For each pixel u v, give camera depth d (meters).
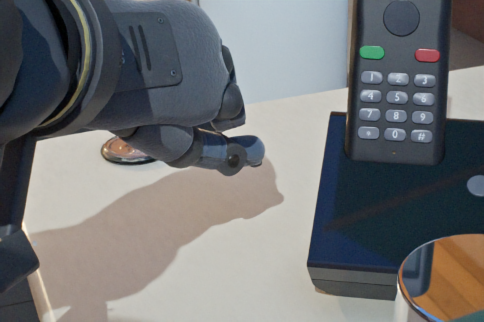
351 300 0.411
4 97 0.280
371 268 0.389
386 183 0.420
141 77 0.366
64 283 0.431
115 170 0.545
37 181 0.534
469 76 0.682
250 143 0.440
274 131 0.593
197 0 2.293
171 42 0.380
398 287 0.309
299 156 0.556
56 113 0.329
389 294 0.404
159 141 0.390
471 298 0.299
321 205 0.415
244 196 0.509
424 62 0.423
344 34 1.953
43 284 0.431
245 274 0.434
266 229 0.474
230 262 0.445
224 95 0.403
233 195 0.511
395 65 0.426
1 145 0.319
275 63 1.874
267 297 0.416
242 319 0.400
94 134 0.597
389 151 0.428
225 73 0.403
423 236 0.397
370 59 0.428
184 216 0.490
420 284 0.308
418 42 0.423
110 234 0.474
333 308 0.406
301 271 0.435
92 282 0.431
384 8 0.425
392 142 0.428
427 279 0.311
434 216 0.403
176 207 0.500
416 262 0.321
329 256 0.395
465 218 0.401
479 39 3.130
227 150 0.427
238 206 0.499
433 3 0.420
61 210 0.500
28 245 0.327
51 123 0.331
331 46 1.911
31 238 0.472
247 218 0.486
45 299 0.420
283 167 0.543
